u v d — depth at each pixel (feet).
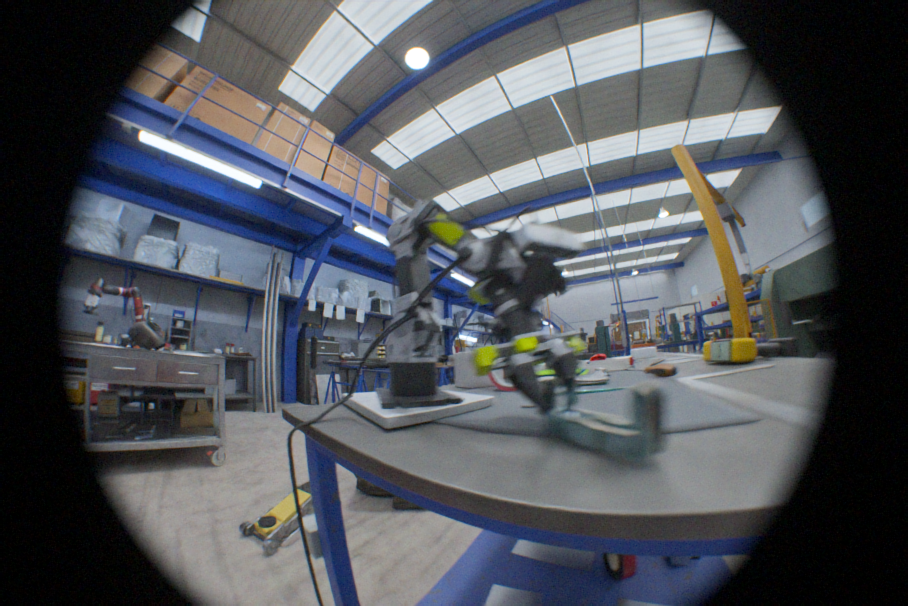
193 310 8.912
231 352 9.564
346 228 11.653
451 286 26.232
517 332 0.955
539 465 0.526
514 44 9.593
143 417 3.166
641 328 26.573
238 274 10.335
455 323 29.006
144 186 6.097
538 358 0.933
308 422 0.864
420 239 1.549
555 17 7.362
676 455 0.378
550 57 10.075
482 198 27.012
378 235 13.581
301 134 9.431
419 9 7.541
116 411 2.784
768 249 14.362
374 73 11.449
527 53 10.098
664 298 48.743
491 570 1.696
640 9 5.357
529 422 0.906
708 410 0.537
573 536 0.360
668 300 48.016
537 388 0.786
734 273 4.497
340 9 6.754
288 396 12.587
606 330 10.253
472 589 1.446
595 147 17.413
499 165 21.401
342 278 18.570
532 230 0.774
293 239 14.746
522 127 16.107
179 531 1.518
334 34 8.193
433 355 1.464
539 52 9.897
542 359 0.950
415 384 1.265
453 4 7.138
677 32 5.762
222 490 2.949
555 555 1.762
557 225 32.597
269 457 5.081
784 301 2.675
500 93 13.401
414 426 0.969
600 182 21.680
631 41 7.500
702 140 12.713
